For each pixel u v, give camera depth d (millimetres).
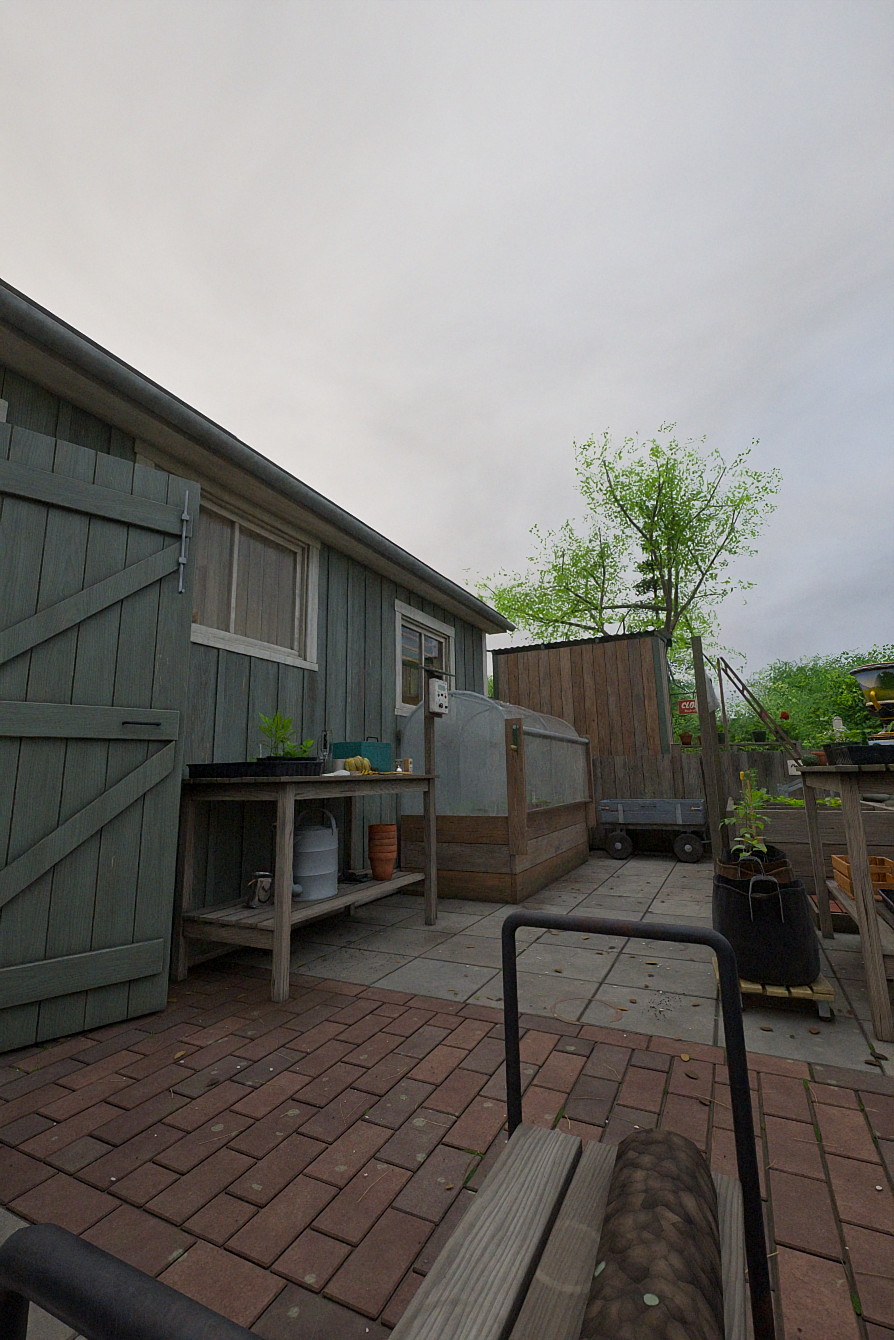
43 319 1854
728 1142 1226
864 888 1738
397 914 3315
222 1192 1115
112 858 1929
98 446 2284
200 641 2627
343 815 3463
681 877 4300
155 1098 1438
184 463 2637
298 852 2540
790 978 1811
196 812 2419
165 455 2555
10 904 1735
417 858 3848
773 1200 1057
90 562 2018
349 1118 1339
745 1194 542
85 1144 1261
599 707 6155
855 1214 1022
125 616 2068
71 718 1891
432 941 2760
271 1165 1181
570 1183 570
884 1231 985
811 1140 1228
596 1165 574
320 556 3512
